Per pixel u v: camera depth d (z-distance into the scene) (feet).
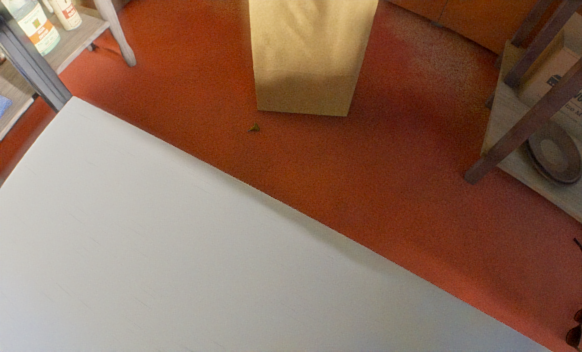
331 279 1.614
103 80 3.041
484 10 2.827
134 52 3.170
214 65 3.073
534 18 2.426
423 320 1.545
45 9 2.580
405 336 1.520
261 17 1.928
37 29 2.121
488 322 1.534
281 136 2.787
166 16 3.374
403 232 2.514
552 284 2.365
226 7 3.409
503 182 2.681
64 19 2.319
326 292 1.593
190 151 2.736
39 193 1.760
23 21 1.961
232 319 1.546
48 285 1.577
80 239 1.667
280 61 2.287
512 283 2.374
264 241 1.675
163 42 3.211
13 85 2.241
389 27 3.323
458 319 1.543
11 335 1.475
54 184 1.780
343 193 2.617
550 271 2.403
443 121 2.883
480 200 2.616
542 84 2.259
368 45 3.201
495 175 2.702
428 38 3.289
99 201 1.742
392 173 2.683
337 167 2.693
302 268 1.631
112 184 1.777
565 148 2.314
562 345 2.187
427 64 3.136
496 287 2.365
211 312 1.556
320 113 2.845
